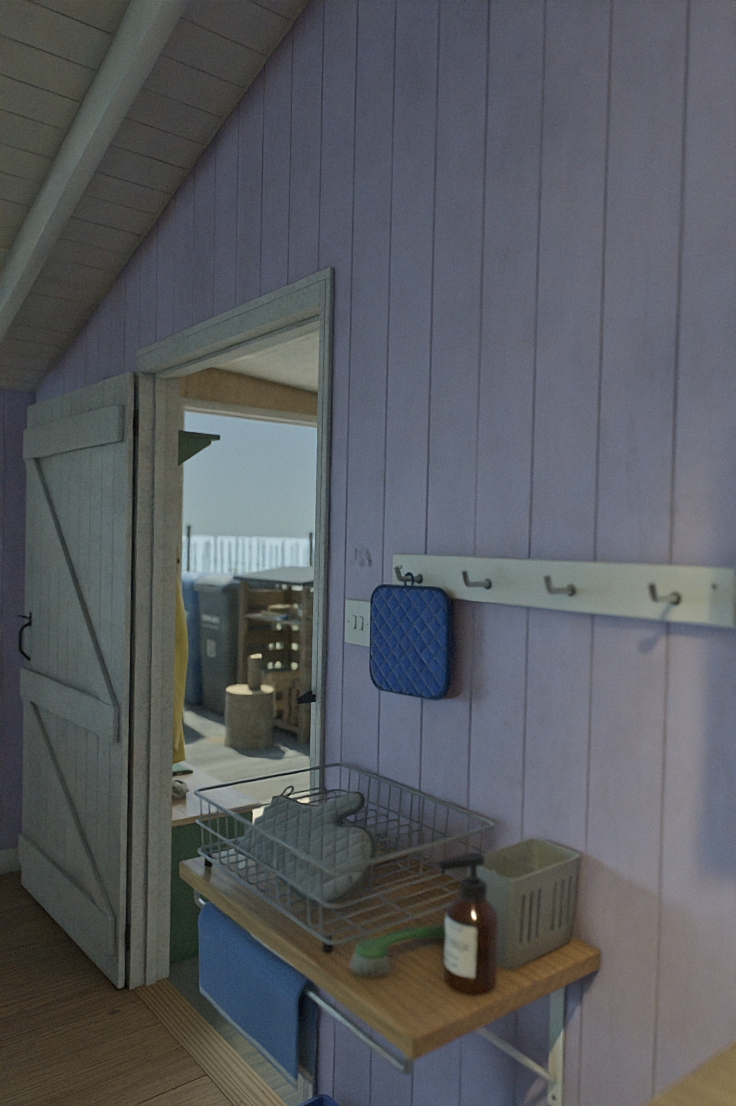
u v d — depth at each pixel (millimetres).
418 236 1431
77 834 2621
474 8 1324
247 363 3597
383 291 1509
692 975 1019
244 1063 2097
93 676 2520
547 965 1079
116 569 2431
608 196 1119
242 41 1785
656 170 1061
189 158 2111
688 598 1003
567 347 1175
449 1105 1362
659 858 1056
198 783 2956
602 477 1126
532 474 1229
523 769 1240
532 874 1070
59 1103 1938
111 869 2456
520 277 1246
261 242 1862
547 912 1098
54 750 2838
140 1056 2120
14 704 3238
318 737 1650
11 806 3244
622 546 1100
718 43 996
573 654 1165
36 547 2988
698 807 1014
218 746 5272
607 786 1118
